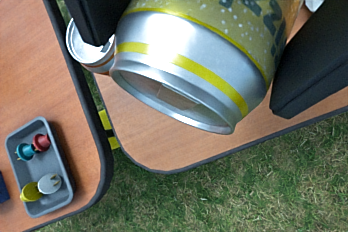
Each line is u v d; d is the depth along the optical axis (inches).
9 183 14.58
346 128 32.68
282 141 35.40
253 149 36.81
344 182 32.74
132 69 2.14
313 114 9.01
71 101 13.02
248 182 37.02
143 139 11.48
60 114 13.28
